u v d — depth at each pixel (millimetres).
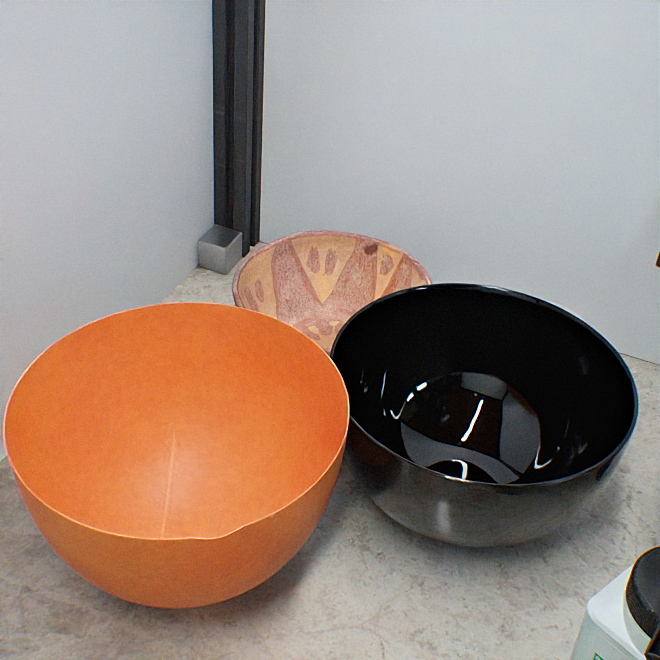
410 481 799
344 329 910
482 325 986
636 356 1129
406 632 844
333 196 1177
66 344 854
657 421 1055
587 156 1028
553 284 1122
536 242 1102
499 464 974
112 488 901
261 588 868
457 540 839
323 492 762
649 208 1031
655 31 940
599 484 824
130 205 1031
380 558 899
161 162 1062
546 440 965
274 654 821
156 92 1013
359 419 947
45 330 960
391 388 984
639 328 1108
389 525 928
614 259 1076
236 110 1118
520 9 977
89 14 879
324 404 864
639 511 961
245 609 851
